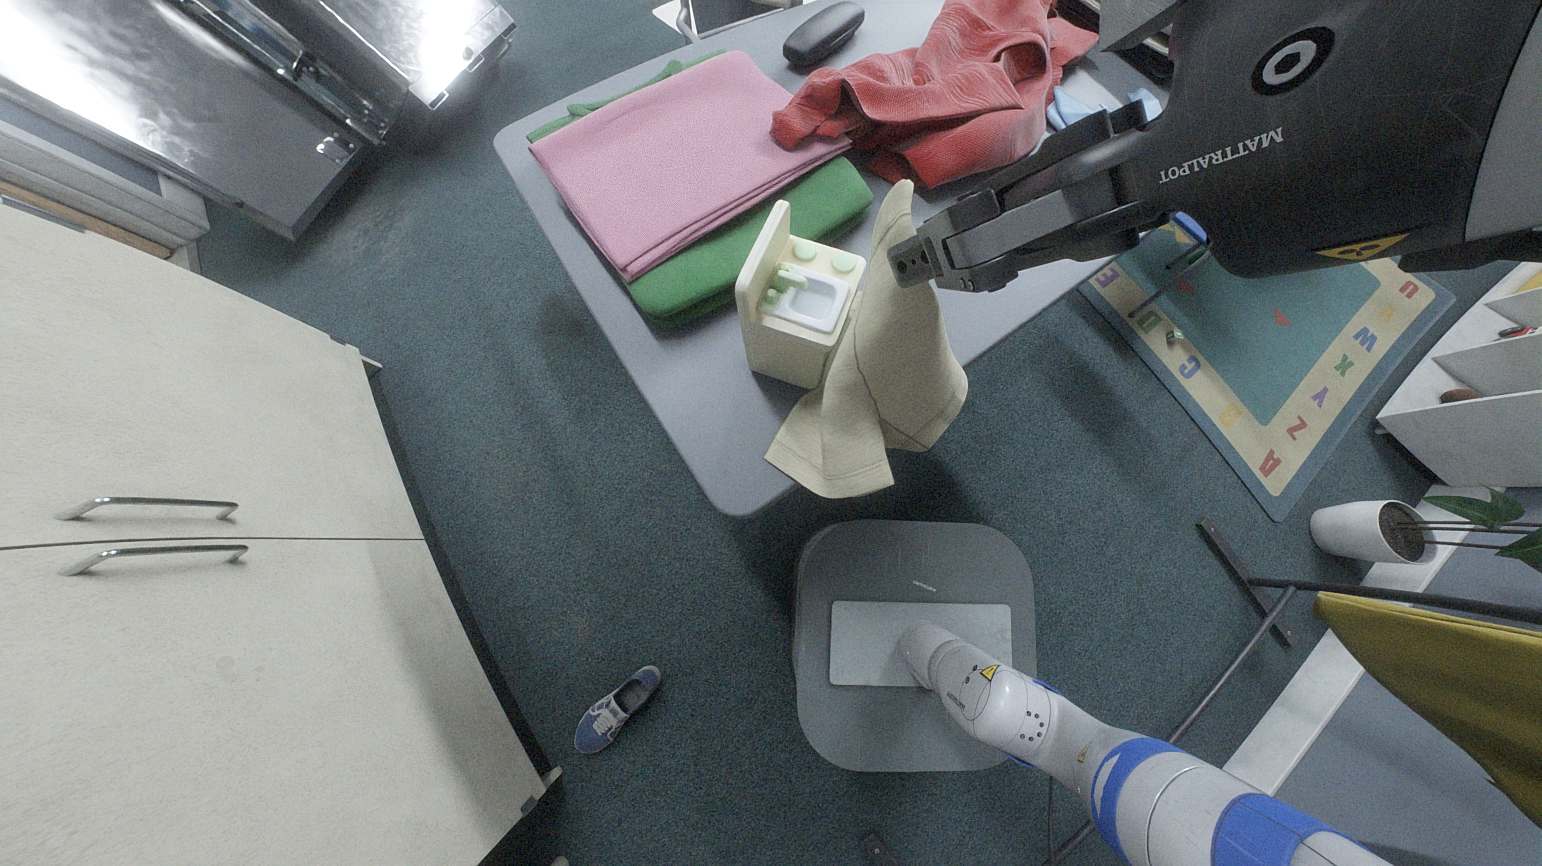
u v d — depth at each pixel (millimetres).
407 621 743
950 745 652
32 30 833
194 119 967
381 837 474
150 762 359
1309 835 156
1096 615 984
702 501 1060
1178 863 180
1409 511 902
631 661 950
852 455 299
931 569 736
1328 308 1266
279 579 558
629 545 1027
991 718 379
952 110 382
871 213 416
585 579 1002
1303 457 1101
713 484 336
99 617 381
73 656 359
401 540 852
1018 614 713
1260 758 828
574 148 373
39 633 354
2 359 435
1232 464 1093
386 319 1207
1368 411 1156
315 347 904
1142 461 1100
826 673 686
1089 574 1013
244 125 1033
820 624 708
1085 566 1019
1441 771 664
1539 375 1036
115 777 343
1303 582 844
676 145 381
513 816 671
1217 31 57
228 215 1349
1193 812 187
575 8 1691
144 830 340
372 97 1141
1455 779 651
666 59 489
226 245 1306
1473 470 994
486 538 1024
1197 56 60
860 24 494
